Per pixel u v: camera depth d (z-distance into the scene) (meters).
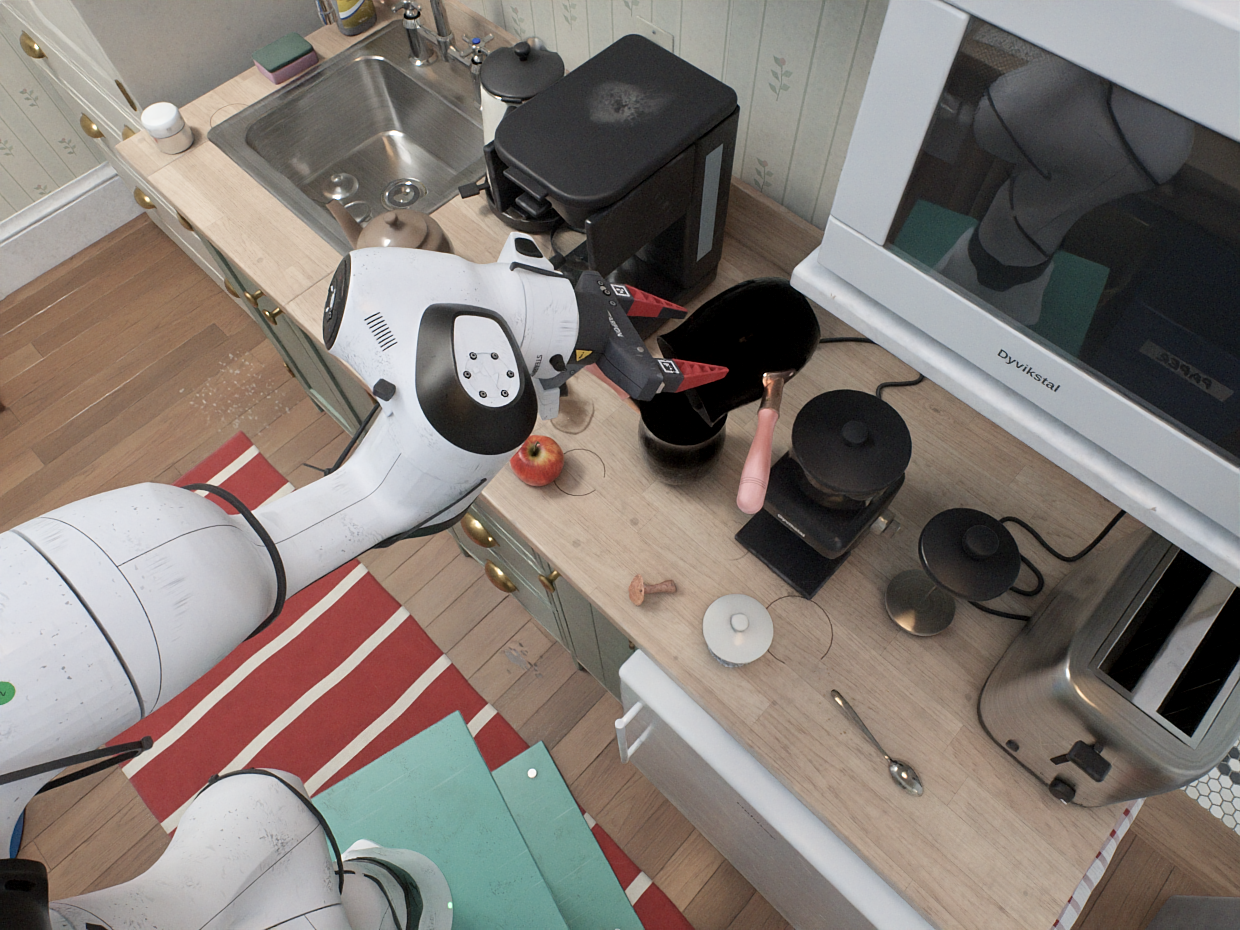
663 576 0.978
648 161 0.865
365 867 0.763
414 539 1.983
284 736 1.763
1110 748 0.718
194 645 0.379
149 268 2.420
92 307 2.354
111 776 1.736
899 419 0.806
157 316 2.332
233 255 1.240
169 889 0.520
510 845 0.944
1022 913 0.802
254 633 0.459
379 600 1.905
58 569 0.349
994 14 0.382
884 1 0.844
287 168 1.480
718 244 1.114
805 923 1.335
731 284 1.190
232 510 2.026
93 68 1.489
